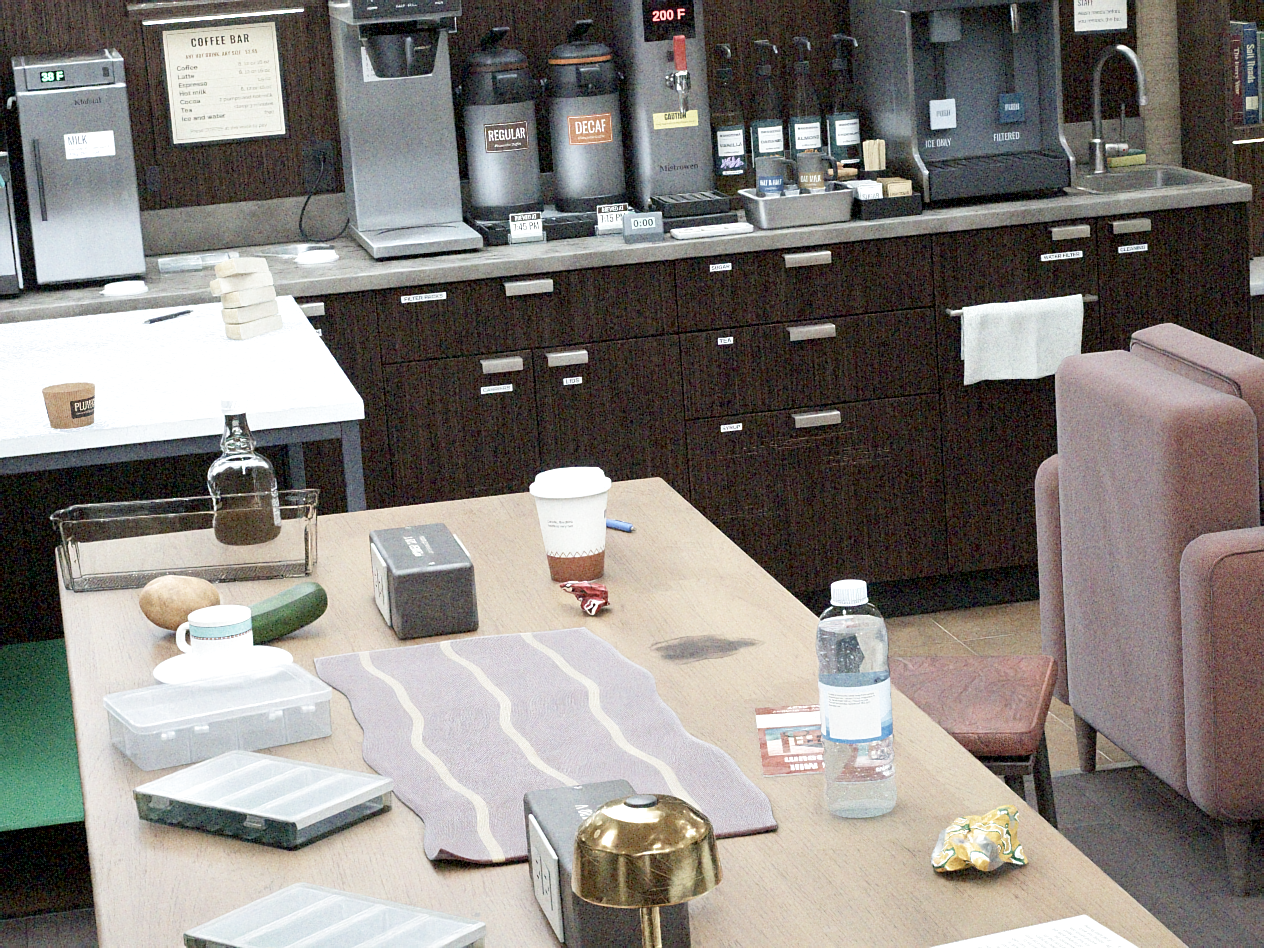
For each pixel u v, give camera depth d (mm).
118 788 2874
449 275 6377
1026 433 6729
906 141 6741
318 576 3651
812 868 2517
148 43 6808
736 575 3508
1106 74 7280
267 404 5045
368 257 6585
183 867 2635
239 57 6845
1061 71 7256
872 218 6594
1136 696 5162
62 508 6324
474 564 3654
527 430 6496
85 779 2912
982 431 6707
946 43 6796
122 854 2682
